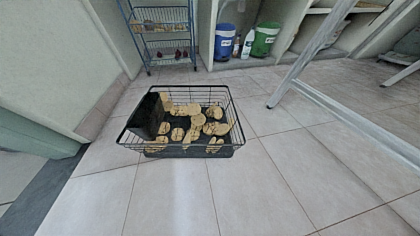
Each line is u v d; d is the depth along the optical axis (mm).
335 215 304
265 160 414
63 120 382
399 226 288
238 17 1172
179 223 296
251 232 283
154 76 926
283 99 684
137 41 1065
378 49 1146
